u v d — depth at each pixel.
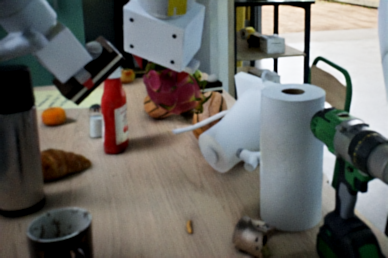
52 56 0.731
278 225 0.767
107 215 0.809
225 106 1.163
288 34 7.621
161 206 0.840
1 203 0.795
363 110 3.706
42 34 0.723
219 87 1.558
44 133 1.193
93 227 0.772
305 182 0.751
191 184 0.924
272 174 0.756
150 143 1.132
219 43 2.978
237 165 1.012
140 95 1.538
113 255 0.699
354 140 0.600
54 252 0.581
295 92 0.795
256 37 3.686
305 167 0.746
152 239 0.740
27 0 0.688
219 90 1.559
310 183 0.756
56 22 0.755
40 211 0.821
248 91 1.049
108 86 1.047
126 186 0.914
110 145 1.055
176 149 1.096
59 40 0.731
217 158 0.950
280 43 3.387
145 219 0.797
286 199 0.753
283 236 0.750
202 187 0.912
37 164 0.813
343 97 1.507
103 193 0.886
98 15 5.487
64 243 0.584
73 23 2.581
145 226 0.776
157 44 0.604
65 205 0.842
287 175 0.745
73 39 0.747
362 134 0.600
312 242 0.734
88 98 1.495
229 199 0.866
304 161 0.743
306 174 0.749
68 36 0.739
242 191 0.897
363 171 0.587
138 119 1.304
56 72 0.745
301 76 4.805
